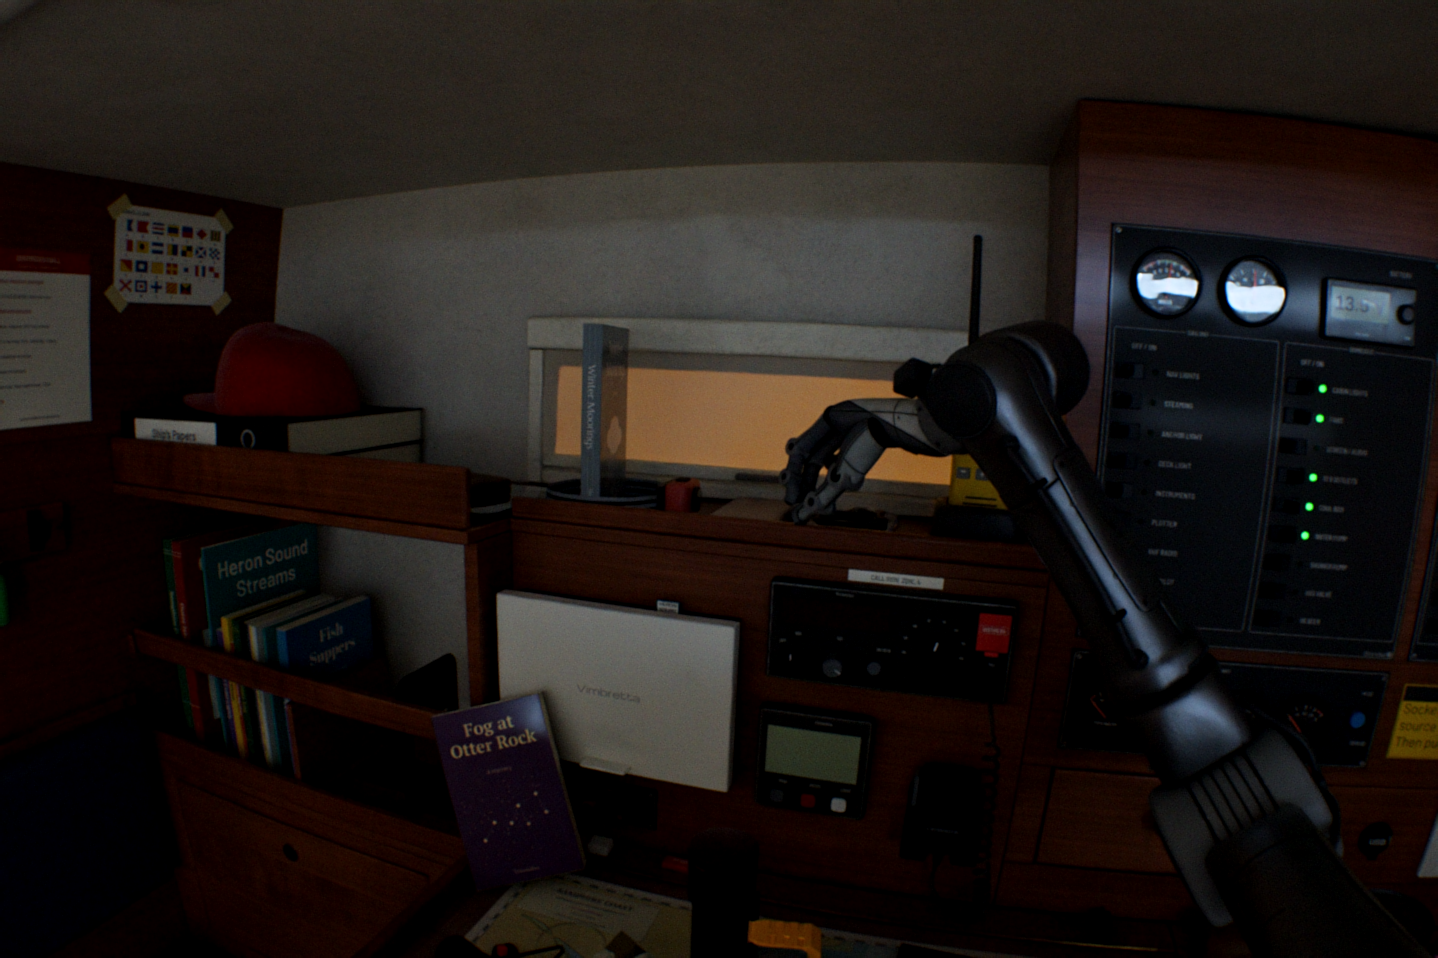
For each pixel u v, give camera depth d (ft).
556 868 2.392
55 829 2.513
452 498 2.441
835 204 3.042
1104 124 2.016
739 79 2.118
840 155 2.921
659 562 2.561
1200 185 1.966
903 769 2.436
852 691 2.446
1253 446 2.016
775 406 3.072
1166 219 2.008
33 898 2.373
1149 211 2.019
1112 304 2.077
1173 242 2.004
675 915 2.362
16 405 2.474
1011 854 2.375
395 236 3.561
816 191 3.057
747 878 1.116
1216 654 2.125
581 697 2.540
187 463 2.781
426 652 3.675
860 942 2.250
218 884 3.141
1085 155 2.045
